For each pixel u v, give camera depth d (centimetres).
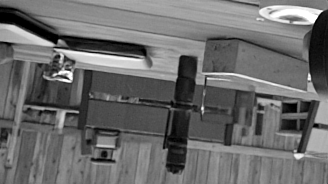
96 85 142.7
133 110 144.8
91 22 53.5
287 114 413.2
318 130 168.5
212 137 148.2
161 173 622.3
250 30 48.9
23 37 55.9
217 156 641.4
